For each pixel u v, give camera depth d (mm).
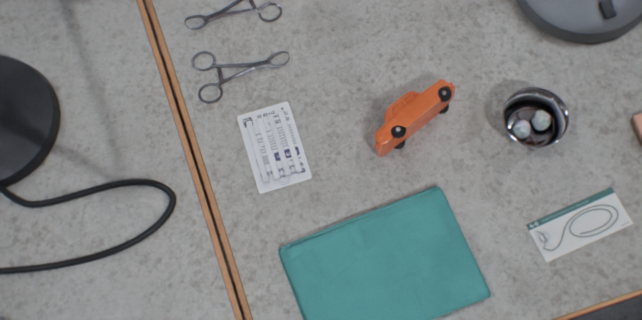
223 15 1022
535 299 907
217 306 916
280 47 1011
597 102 975
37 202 953
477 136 967
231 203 952
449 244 918
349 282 908
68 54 1017
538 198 942
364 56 1004
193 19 1027
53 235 948
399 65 999
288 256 920
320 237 926
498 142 964
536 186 946
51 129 968
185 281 926
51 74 1010
